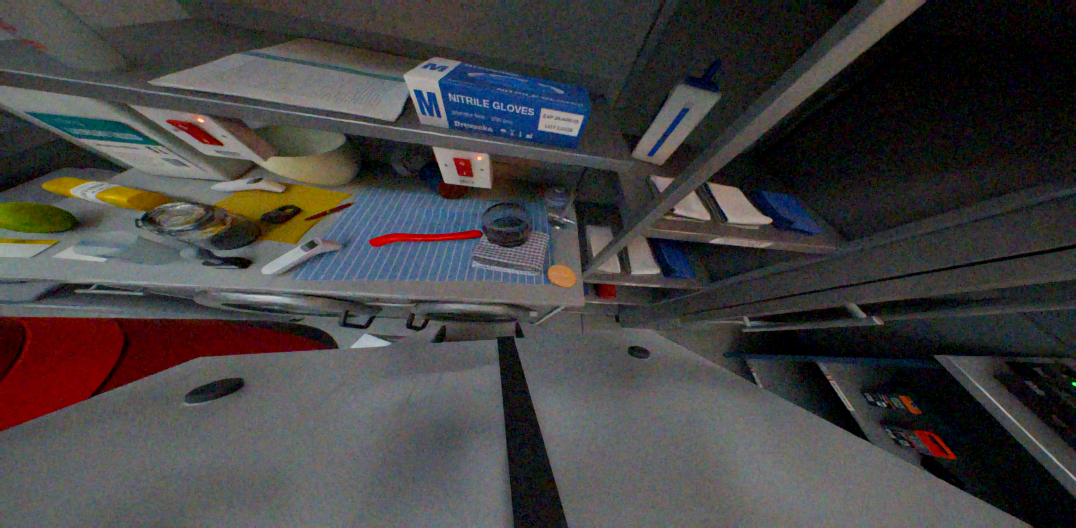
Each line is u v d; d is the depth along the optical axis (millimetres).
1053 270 289
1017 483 800
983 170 341
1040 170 303
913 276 389
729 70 483
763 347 1514
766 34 427
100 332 145
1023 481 791
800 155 572
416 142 316
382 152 693
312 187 617
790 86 173
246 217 527
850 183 478
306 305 622
